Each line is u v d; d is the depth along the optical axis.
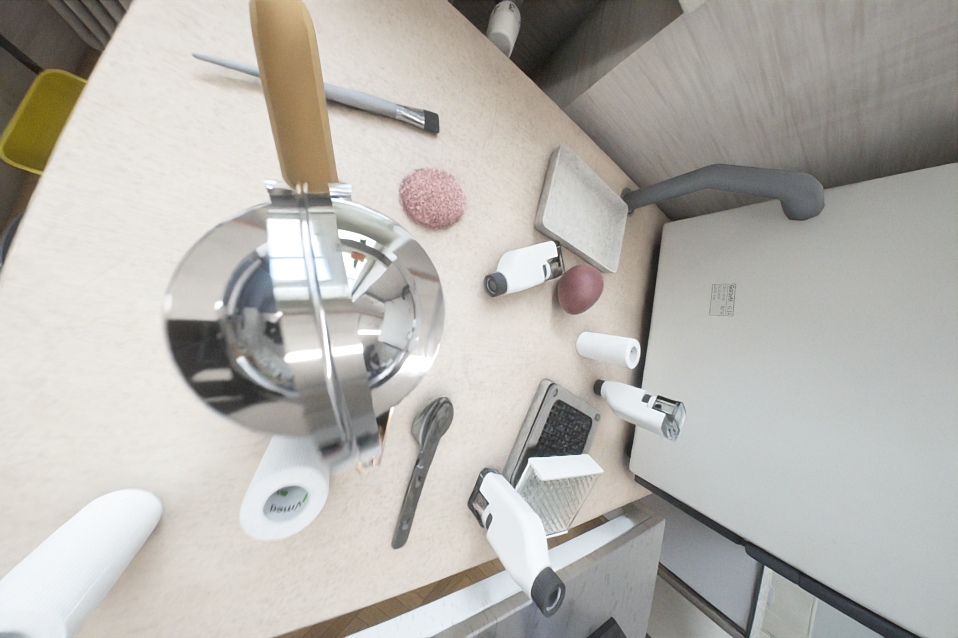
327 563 0.200
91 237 0.133
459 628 0.243
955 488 0.191
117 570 0.112
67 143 0.127
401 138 0.229
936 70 0.213
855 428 0.247
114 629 0.135
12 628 0.075
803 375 0.289
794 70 0.252
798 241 0.319
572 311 0.314
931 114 0.249
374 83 0.215
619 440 0.445
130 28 0.137
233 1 0.163
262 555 0.177
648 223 0.491
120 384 0.140
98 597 0.101
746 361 0.336
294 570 0.187
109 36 0.461
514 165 0.302
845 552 0.231
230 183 0.166
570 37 0.406
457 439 0.265
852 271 0.275
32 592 0.083
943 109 0.241
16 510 0.116
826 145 0.321
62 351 0.128
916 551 0.198
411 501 0.231
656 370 0.429
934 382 0.214
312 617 0.194
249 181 0.172
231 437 0.168
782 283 0.324
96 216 0.134
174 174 0.151
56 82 0.391
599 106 0.353
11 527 0.115
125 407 0.141
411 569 0.239
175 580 0.151
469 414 0.273
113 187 0.137
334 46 0.197
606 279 0.412
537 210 0.324
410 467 0.238
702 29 0.241
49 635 0.081
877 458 0.231
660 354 0.430
